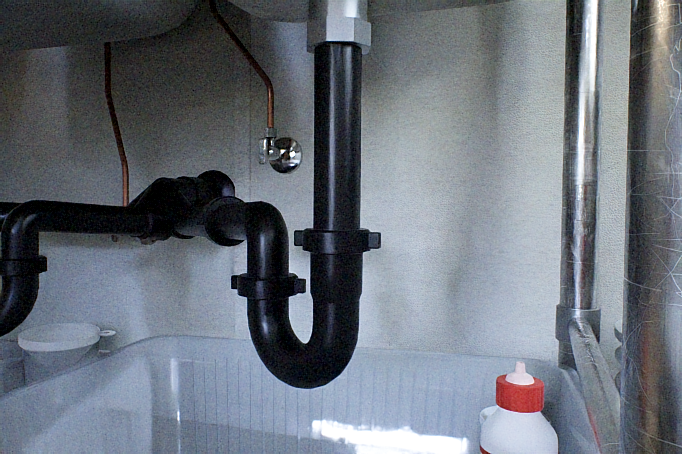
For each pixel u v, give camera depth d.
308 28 0.450
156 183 0.817
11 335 1.111
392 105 0.859
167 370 0.986
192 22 0.961
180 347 0.990
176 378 0.981
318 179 0.456
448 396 0.835
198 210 0.696
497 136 0.812
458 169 0.831
